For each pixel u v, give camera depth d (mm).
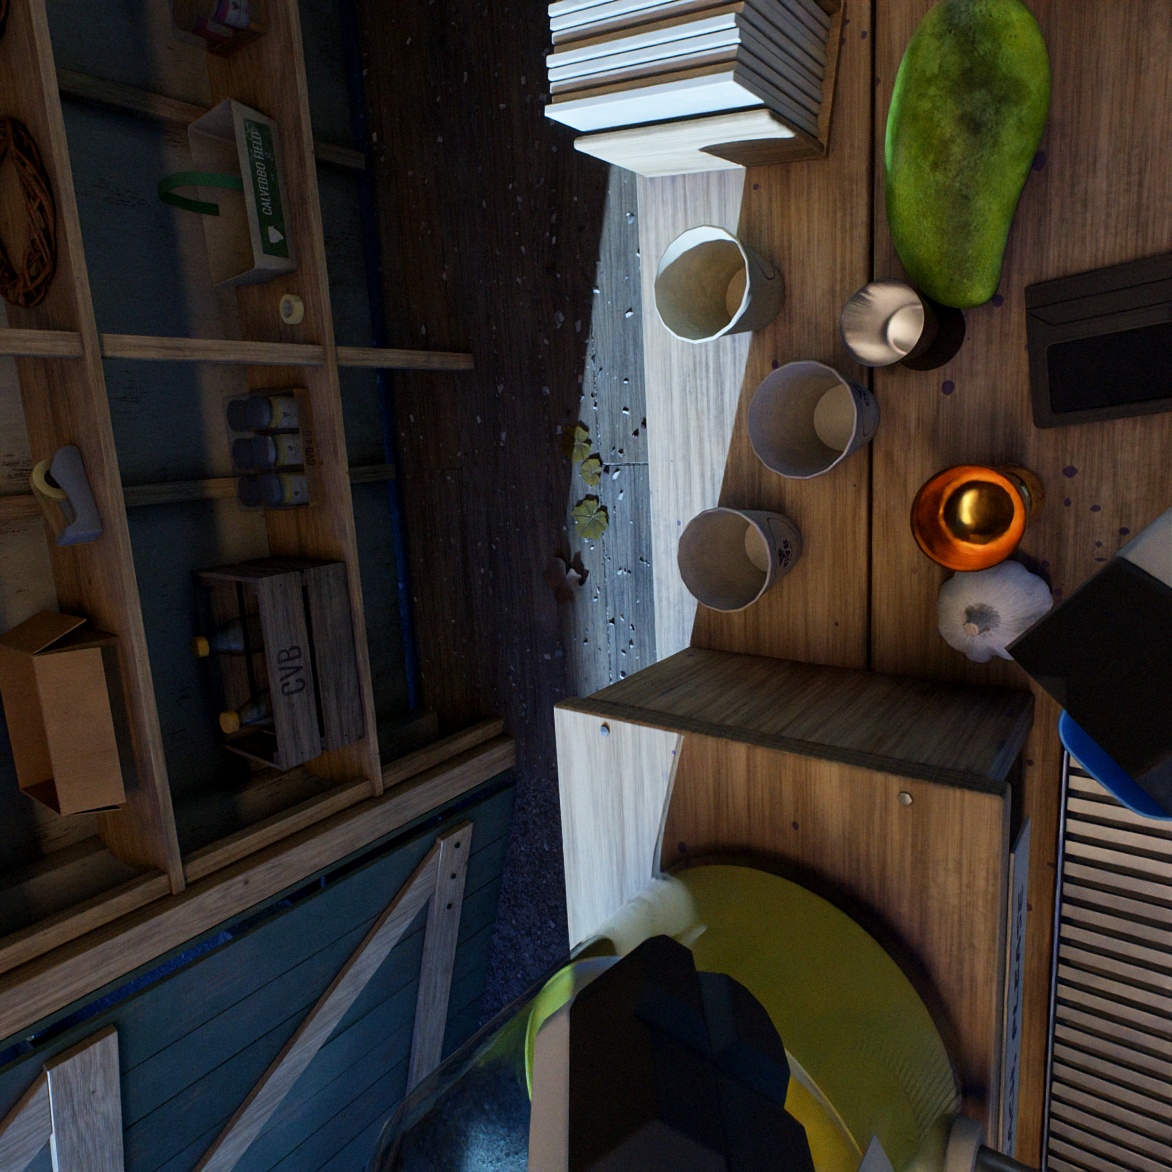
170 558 1691
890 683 489
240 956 1462
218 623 1700
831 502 513
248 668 1848
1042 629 55
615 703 485
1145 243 393
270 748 1660
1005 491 400
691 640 597
